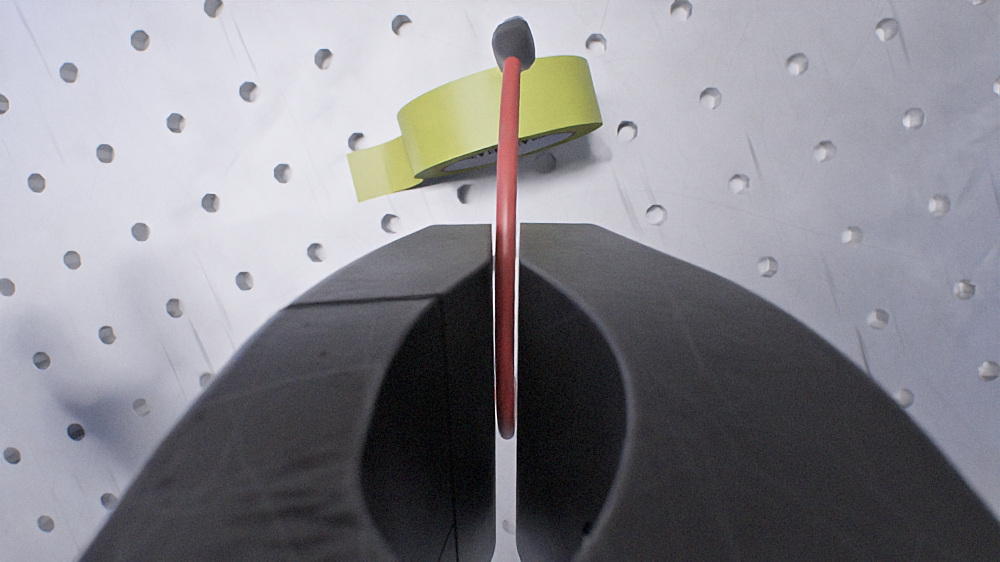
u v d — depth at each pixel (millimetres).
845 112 305
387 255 81
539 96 223
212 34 320
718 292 66
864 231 312
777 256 317
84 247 342
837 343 321
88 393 354
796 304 320
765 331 56
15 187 340
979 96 299
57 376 354
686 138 312
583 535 70
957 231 309
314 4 315
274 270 336
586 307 62
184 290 341
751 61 304
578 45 309
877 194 309
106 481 361
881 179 308
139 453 357
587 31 308
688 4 305
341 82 319
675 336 56
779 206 313
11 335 352
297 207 330
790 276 318
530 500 98
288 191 329
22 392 357
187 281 340
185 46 322
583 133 279
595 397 62
